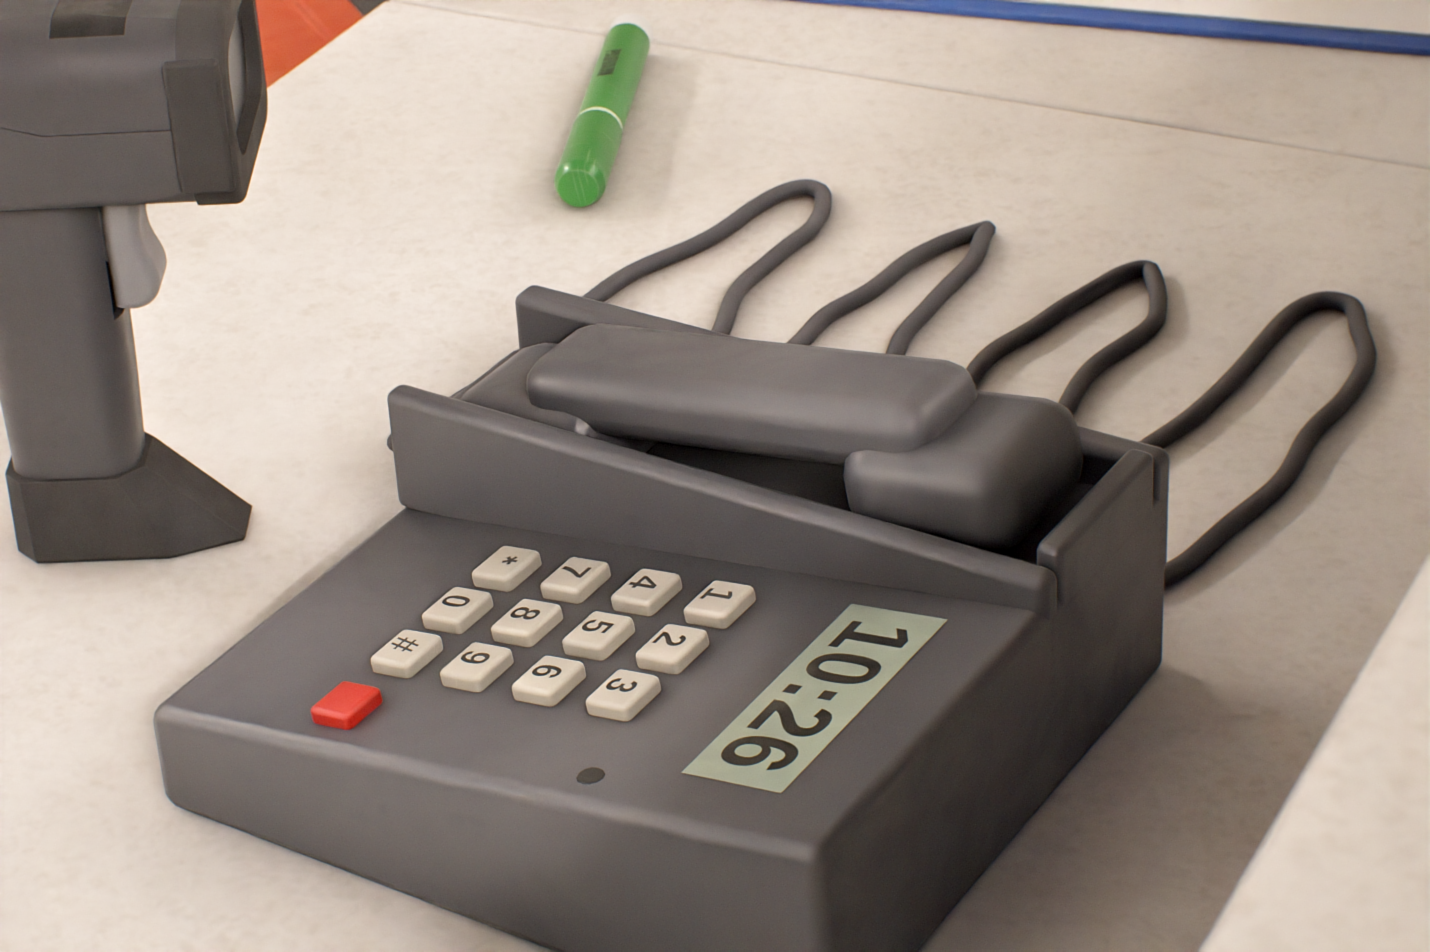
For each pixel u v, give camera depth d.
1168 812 0.787
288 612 0.831
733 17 1.199
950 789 0.740
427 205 1.087
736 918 0.715
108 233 0.869
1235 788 0.793
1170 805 0.790
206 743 0.793
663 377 0.824
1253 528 0.889
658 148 1.112
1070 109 1.118
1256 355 0.958
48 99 0.825
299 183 1.108
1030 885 0.768
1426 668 0.409
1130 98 1.120
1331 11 1.158
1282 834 0.384
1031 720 0.770
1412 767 0.392
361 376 0.993
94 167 0.835
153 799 0.819
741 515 0.801
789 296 1.017
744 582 0.800
